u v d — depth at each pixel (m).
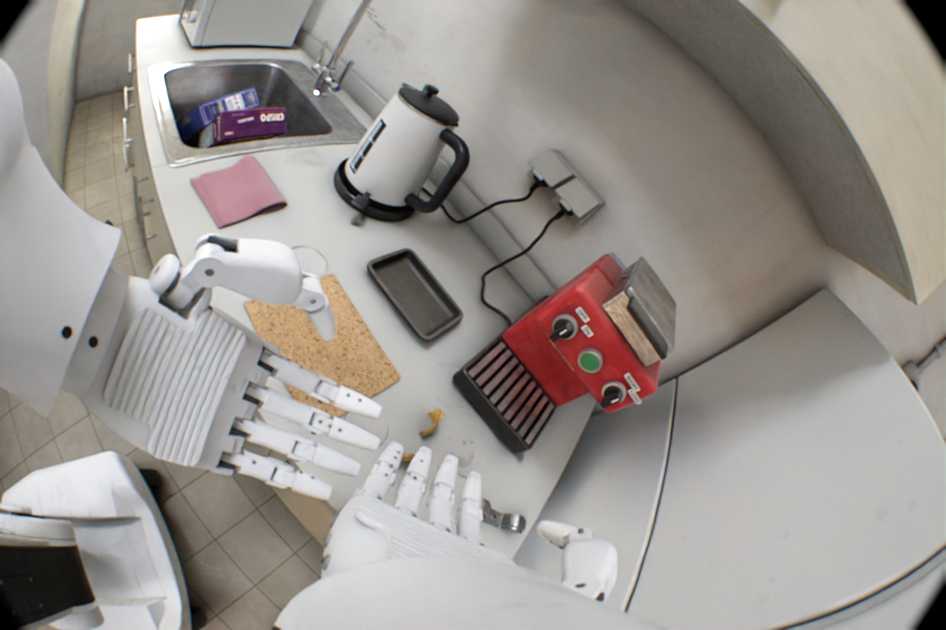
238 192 0.426
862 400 0.180
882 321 0.301
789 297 0.440
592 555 0.111
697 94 0.404
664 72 0.418
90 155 0.851
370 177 0.534
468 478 0.220
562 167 0.557
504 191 0.699
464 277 0.654
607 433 0.636
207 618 0.501
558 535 0.148
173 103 0.522
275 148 0.524
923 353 0.216
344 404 0.194
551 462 0.539
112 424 0.076
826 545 0.118
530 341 0.526
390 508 0.121
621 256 0.618
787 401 0.300
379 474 0.181
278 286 0.127
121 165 0.995
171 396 0.100
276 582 0.769
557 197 0.599
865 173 0.138
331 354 0.411
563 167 0.558
